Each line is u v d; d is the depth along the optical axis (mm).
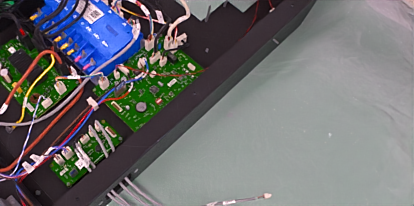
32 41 643
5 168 559
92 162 603
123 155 515
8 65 672
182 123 554
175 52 676
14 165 570
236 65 564
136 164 526
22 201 570
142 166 570
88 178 504
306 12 650
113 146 564
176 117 535
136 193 597
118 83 646
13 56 643
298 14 606
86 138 604
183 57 672
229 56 570
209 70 562
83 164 578
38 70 632
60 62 615
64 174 595
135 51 680
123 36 638
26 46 669
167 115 536
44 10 691
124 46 633
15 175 563
